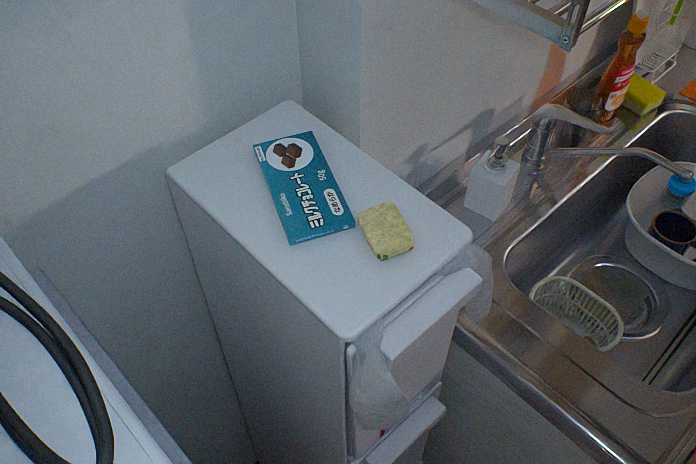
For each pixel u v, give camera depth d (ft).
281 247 2.241
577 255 4.139
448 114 3.272
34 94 2.049
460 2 2.752
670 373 3.594
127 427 0.986
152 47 2.258
